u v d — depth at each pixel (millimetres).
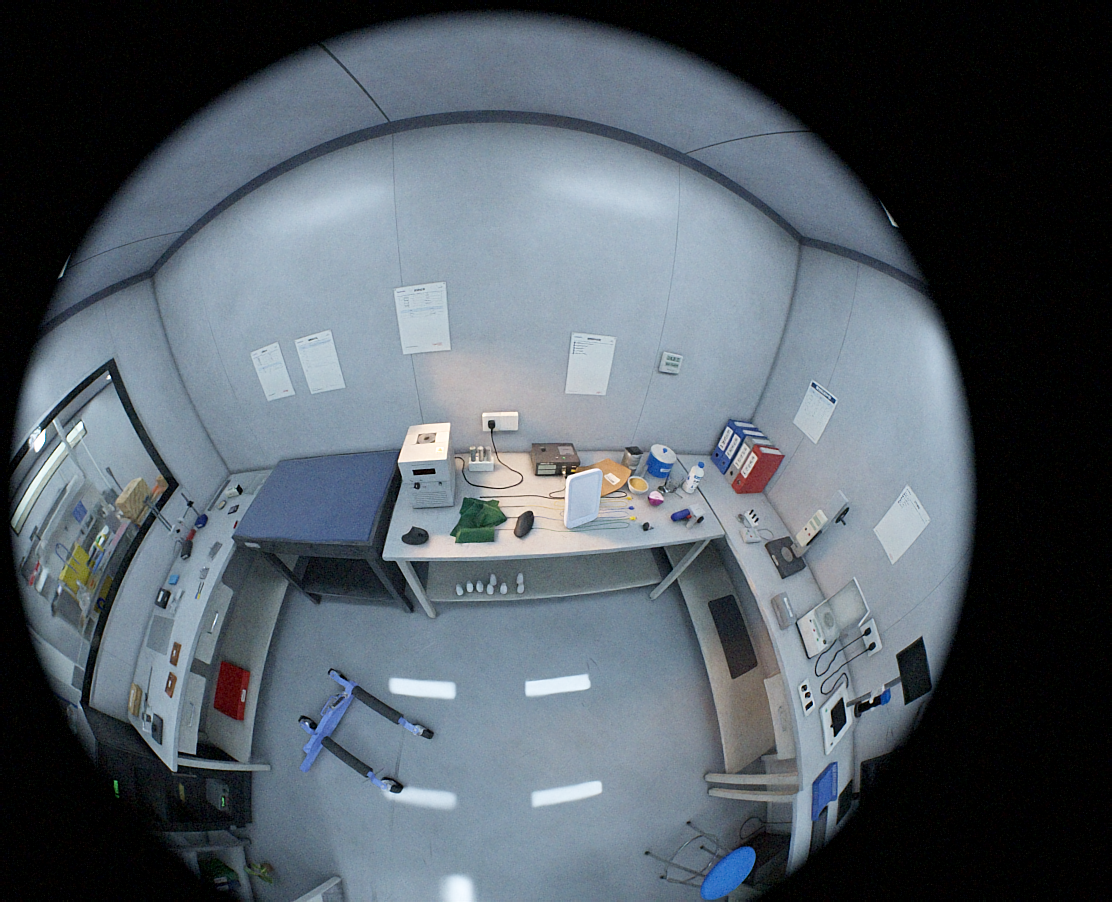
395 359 1086
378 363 1091
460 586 1503
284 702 1068
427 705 1206
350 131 267
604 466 1377
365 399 1213
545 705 1204
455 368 1139
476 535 1051
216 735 627
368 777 842
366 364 1087
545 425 1367
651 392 1214
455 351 1082
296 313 851
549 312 964
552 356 1107
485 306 946
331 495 1187
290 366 1028
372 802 726
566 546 1039
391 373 1132
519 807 767
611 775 848
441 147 428
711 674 1039
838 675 338
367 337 997
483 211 655
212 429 1183
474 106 257
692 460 1436
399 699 1218
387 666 1357
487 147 440
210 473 1251
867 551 404
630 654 1368
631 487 1212
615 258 769
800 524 901
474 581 1612
